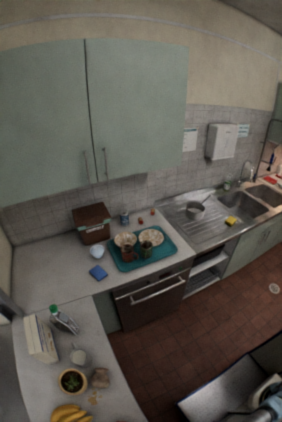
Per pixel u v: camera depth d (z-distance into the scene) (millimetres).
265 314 1695
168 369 1339
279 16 788
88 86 694
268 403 302
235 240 1646
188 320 1725
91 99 732
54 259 1200
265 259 2321
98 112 779
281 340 938
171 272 1271
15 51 473
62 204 1291
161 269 1172
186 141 1467
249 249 1881
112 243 1330
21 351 690
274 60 1338
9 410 418
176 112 945
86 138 823
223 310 1790
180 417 979
